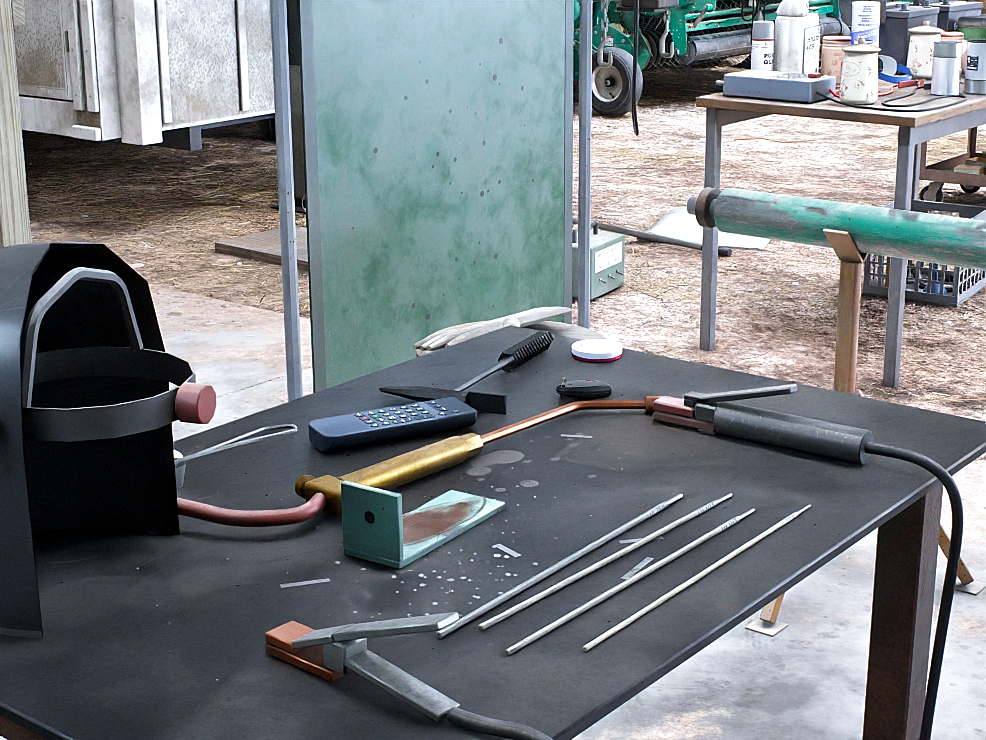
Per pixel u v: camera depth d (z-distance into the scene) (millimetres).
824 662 2920
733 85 4612
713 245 4757
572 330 2851
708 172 4700
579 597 1278
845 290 3068
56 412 1183
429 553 1363
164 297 5518
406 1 3032
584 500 1477
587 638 1208
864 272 5476
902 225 2946
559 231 3554
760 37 4738
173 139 6575
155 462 1392
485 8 3218
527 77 3365
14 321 1169
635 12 5634
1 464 1174
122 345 1367
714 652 2963
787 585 1308
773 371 4651
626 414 1712
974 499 3678
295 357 2954
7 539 1192
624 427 1672
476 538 1393
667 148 8486
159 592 1291
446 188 3223
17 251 1231
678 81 11281
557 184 3517
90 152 8517
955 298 5327
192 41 6426
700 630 1220
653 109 9917
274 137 8830
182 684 1142
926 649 1715
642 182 7542
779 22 4769
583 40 3497
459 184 3252
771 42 4748
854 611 3123
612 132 9029
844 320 3085
